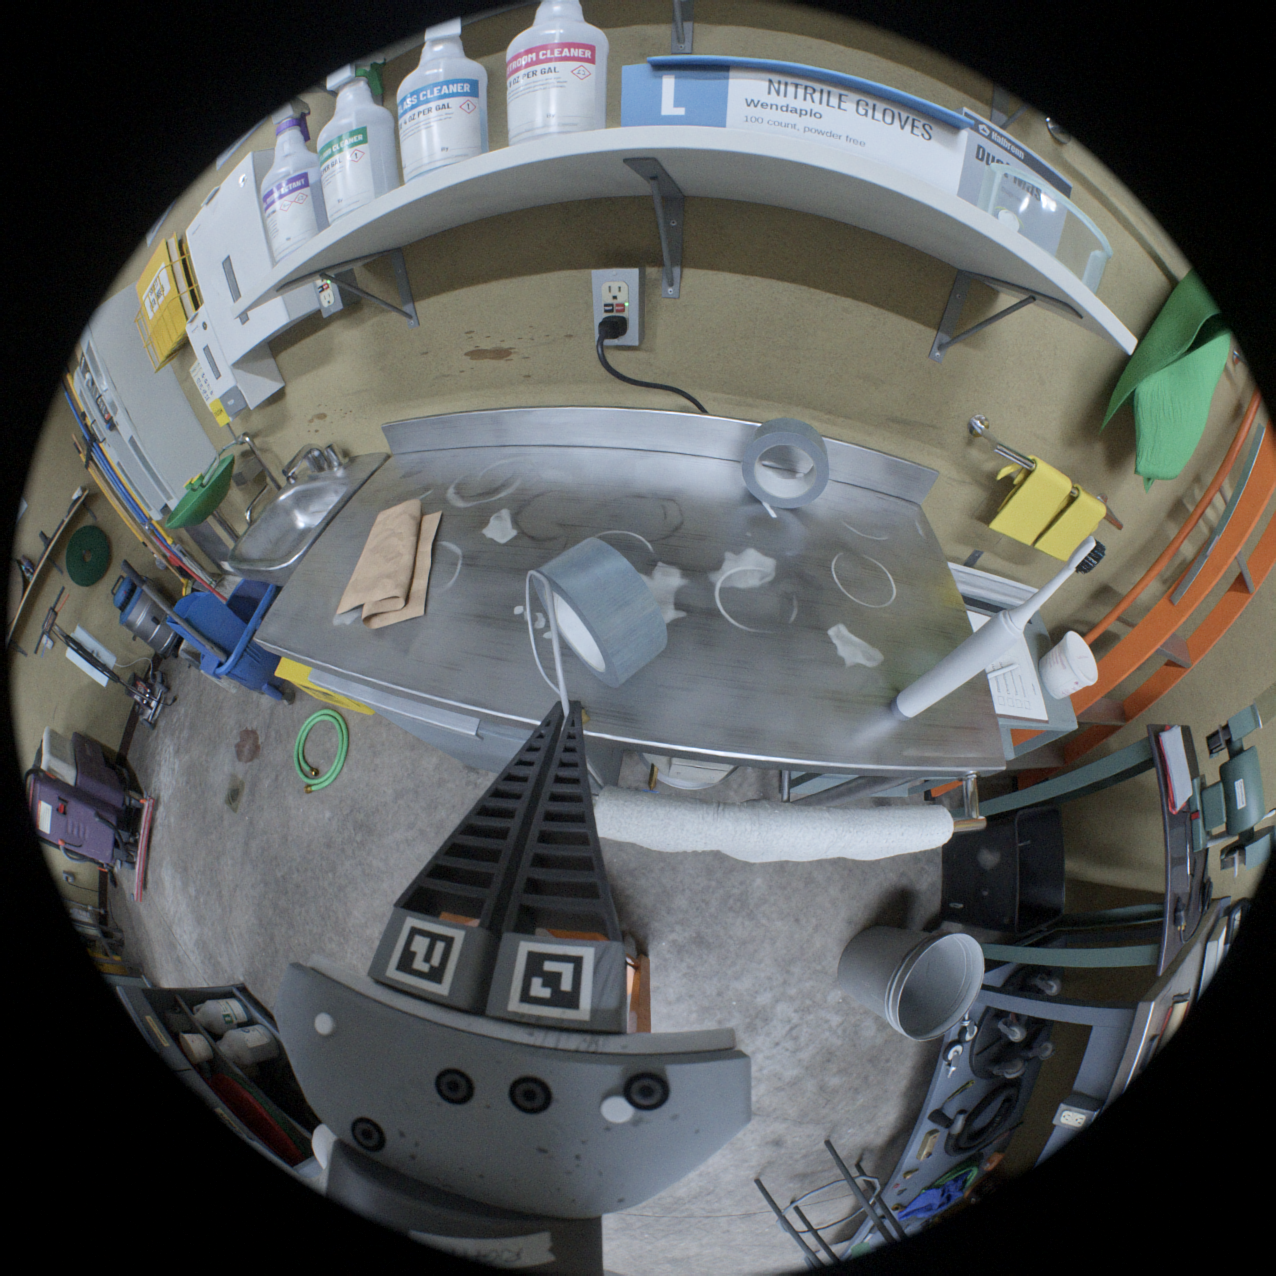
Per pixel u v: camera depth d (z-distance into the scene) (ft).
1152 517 0.975
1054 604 2.070
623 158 0.369
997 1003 1.157
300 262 0.374
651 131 0.271
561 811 0.355
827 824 0.833
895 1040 1.843
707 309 1.205
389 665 1.047
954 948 1.827
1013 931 1.568
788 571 1.300
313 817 2.980
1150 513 0.969
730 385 1.514
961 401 1.212
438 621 1.146
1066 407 0.915
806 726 0.985
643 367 1.496
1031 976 1.412
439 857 0.276
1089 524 1.153
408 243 0.832
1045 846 2.057
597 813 0.852
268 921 2.043
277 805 2.940
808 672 1.079
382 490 1.605
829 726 0.985
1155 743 0.802
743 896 2.972
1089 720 1.750
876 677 1.072
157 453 0.976
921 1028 1.379
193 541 3.248
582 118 0.282
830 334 1.180
